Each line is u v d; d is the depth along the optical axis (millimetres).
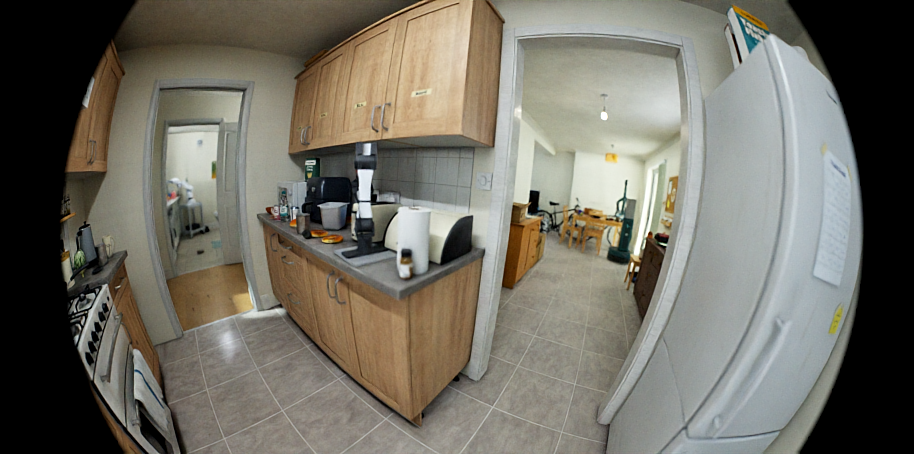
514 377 1457
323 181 1391
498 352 1720
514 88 1016
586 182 5682
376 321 899
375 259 912
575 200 5913
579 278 3310
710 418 261
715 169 536
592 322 2147
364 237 941
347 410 1039
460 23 760
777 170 197
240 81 1138
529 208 6243
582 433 958
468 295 1190
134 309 424
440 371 1092
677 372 539
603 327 2049
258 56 1182
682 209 731
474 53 811
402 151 1419
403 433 969
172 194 2375
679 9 466
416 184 1400
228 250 2377
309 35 1191
